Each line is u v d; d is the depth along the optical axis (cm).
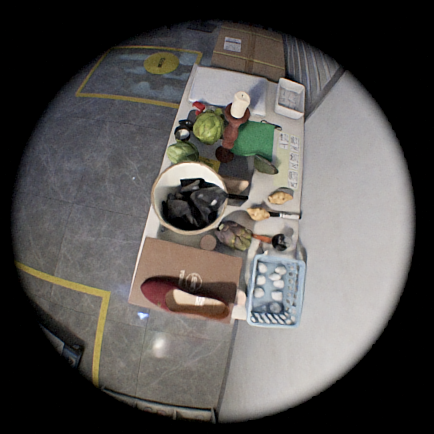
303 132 76.2
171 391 114.5
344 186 48.7
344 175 49.3
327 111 61.7
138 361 116.5
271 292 62.0
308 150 72.9
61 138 139.8
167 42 171.8
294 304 61.7
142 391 112.1
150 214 63.0
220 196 46.8
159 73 161.4
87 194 133.9
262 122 74.7
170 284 47.9
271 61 92.3
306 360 47.2
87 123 144.6
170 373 117.2
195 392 116.1
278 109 73.6
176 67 164.8
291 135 74.9
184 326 124.6
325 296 47.6
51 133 139.6
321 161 62.3
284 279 63.3
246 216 66.4
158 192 47.9
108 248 128.7
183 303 49.4
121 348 116.9
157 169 143.3
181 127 68.5
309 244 61.1
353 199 44.5
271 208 68.0
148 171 142.2
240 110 44.6
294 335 56.8
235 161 69.7
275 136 74.1
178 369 118.4
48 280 119.1
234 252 63.6
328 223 53.2
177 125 70.3
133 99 153.1
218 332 126.1
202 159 68.4
